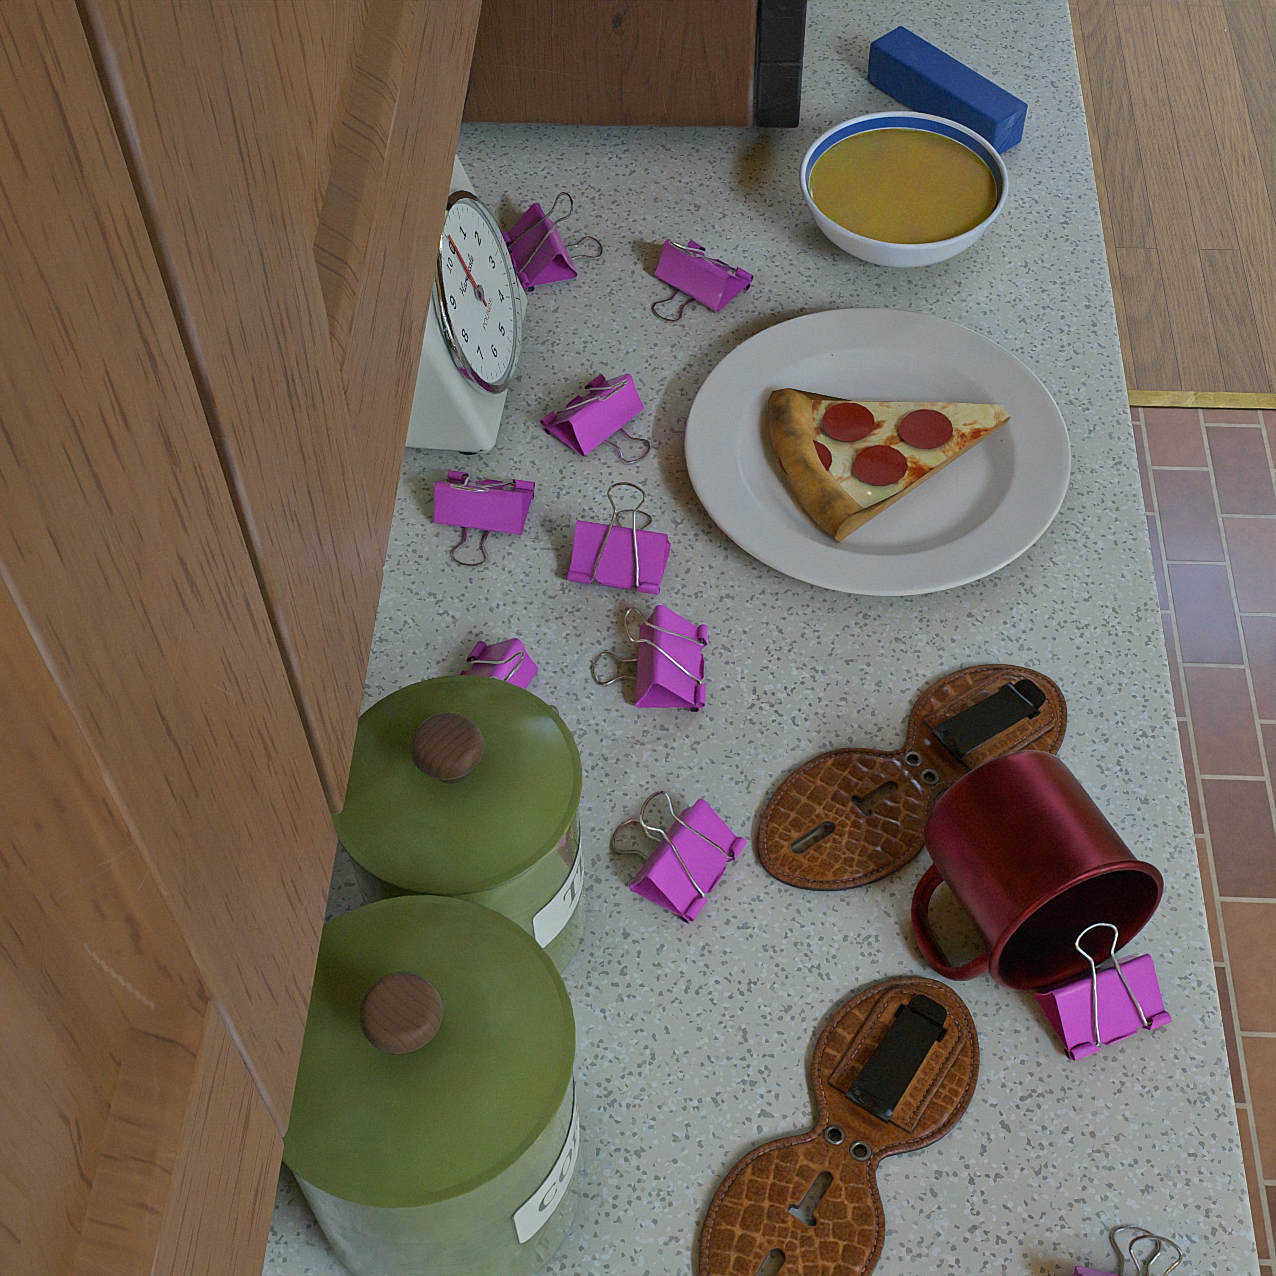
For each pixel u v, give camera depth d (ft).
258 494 0.895
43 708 0.632
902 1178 2.595
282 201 0.925
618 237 3.806
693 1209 2.575
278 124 0.912
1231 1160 2.600
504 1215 2.266
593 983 2.787
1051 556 3.269
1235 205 8.280
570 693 3.112
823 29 4.221
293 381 0.960
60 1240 0.718
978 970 2.715
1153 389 7.602
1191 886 2.864
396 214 1.243
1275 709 6.628
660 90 3.858
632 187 3.901
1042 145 3.954
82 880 0.709
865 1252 2.515
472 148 3.991
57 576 0.628
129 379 0.697
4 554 0.581
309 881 1.035
